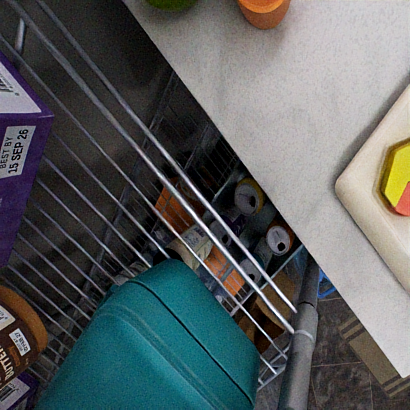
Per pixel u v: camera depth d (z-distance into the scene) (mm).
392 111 205
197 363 191
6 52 304
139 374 178
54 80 372
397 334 313
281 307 1170
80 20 351
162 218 220
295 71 218
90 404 206
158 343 173
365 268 284
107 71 439
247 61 221
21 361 281
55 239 612
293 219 274
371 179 226
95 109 468
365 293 297
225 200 633
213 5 209
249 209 508
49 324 773
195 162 1074
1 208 217
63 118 424
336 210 262
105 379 187
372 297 297
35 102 188
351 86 216
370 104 219
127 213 224
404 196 215
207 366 196
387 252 254
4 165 192
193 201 862
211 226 537
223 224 243
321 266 292
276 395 1785
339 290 301
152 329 174
